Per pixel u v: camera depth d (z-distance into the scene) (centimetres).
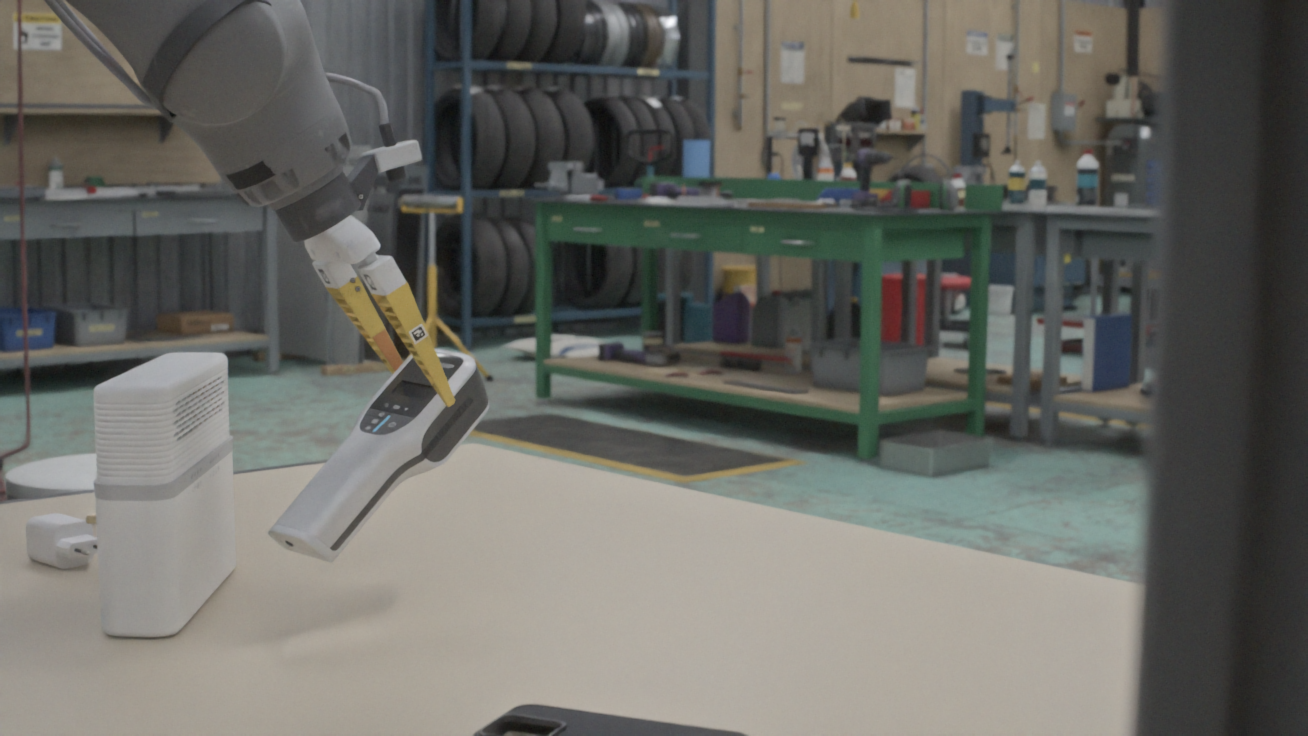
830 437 657.7
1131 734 29.5
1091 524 500.8
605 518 163.7
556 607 131.0
